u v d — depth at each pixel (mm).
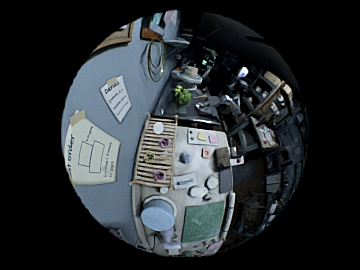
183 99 540
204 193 352
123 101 179
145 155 253
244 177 1266
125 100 189
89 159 59
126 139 236
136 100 268
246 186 1149
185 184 362
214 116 628
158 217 152
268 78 425
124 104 189
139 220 156
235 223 574
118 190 139
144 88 310
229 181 397
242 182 1200
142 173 230
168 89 706
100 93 77
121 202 126
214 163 464
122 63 98
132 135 283
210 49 1759
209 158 476
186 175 390
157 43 194
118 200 116
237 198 986
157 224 129
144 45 126
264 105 658
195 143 498
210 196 317
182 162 431
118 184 150
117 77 111
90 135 69
